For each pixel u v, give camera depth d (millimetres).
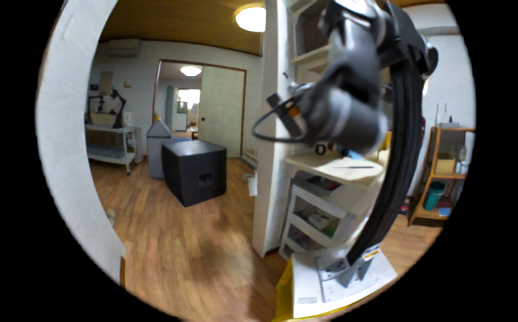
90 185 258
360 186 306
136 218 660
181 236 689
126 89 1968
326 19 211
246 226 967
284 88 658
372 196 403
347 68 123
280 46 634
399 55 143
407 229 318
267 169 655
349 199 441
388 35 155
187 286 233
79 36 149
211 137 2831
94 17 200
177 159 1123
